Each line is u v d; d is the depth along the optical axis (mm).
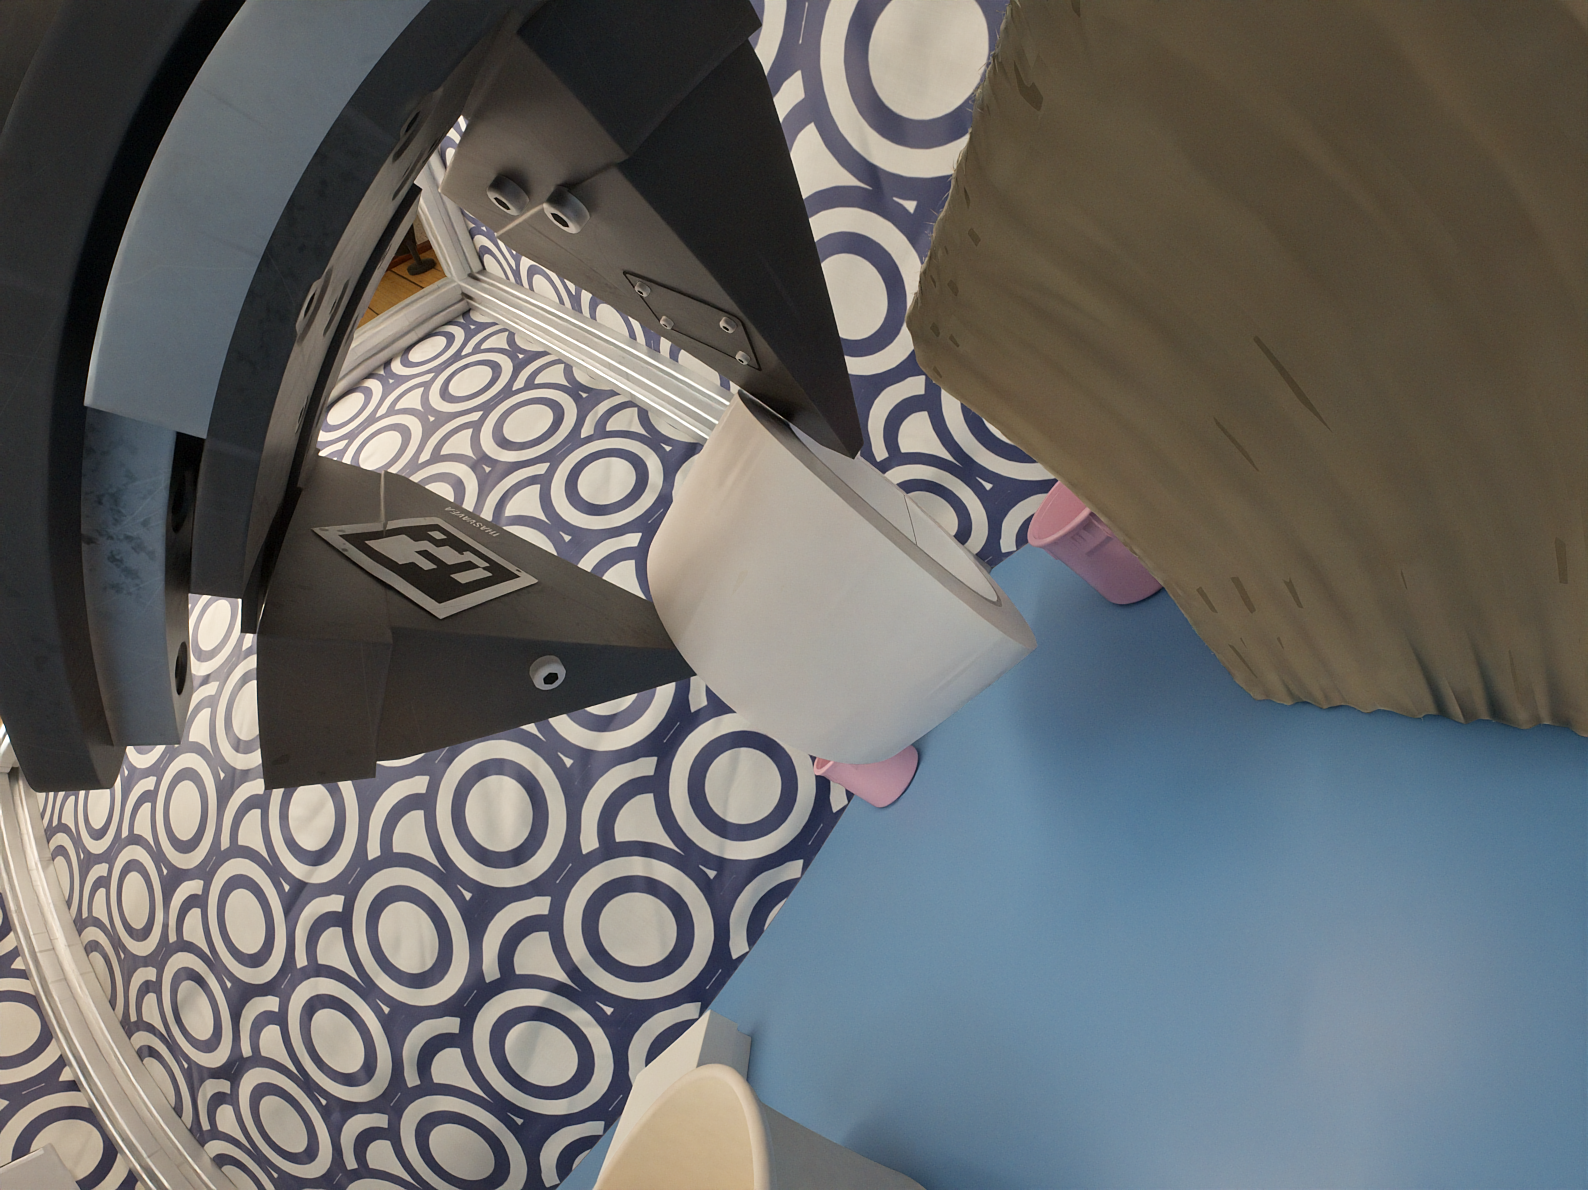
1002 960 76
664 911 204
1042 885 83
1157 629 100
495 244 290
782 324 53
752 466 66
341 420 272
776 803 241
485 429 299
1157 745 78
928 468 259
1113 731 96
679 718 250
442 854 184
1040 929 74
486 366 326
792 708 75
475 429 297
